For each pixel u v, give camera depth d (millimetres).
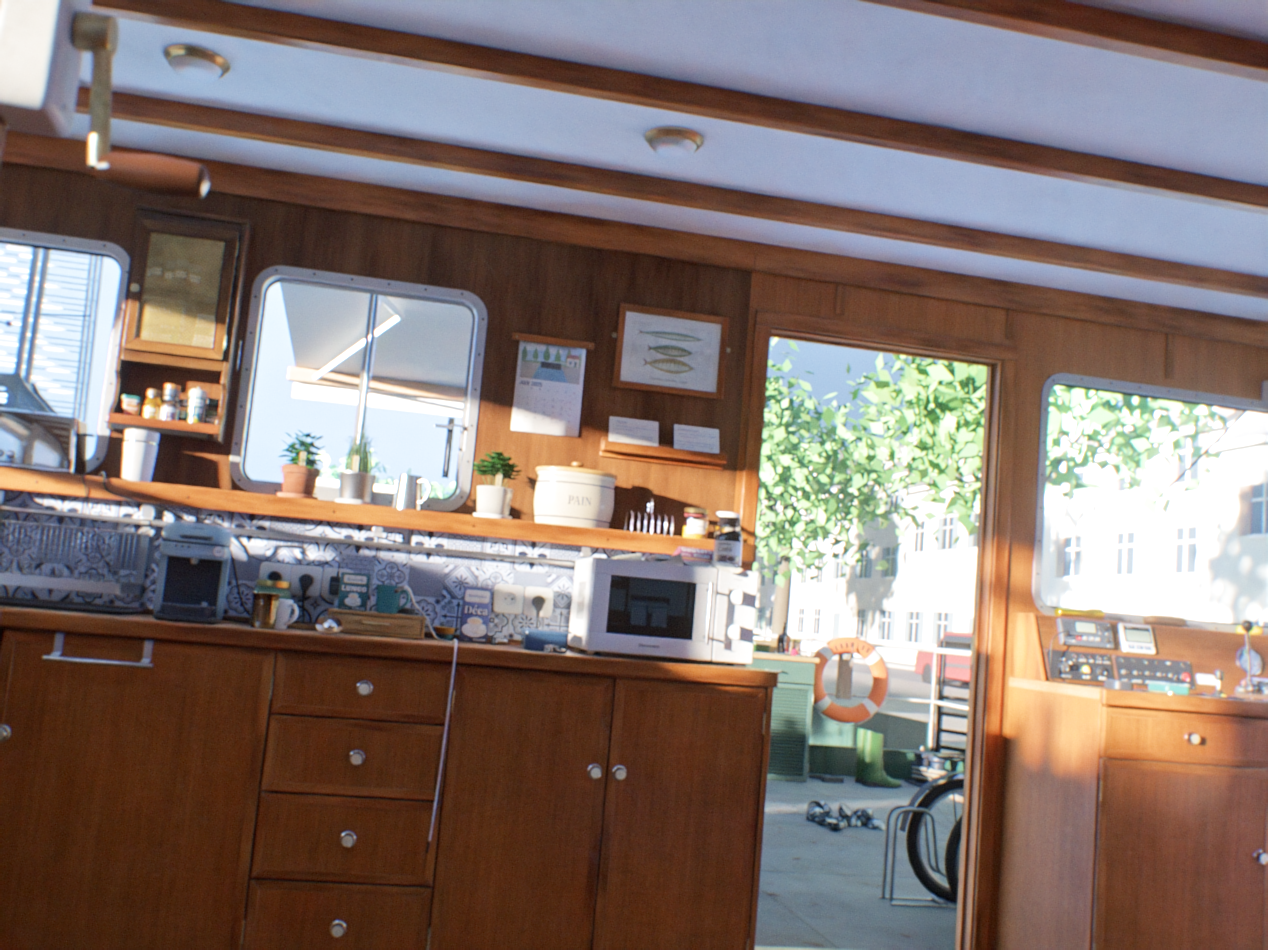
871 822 6322
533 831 2960
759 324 3864
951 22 2401
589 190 3373
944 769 8233
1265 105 2629
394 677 2929
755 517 3796
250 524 3328
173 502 3230
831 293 3937
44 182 3473
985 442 4054
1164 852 3381
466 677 2964
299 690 2881
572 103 2946
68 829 2748
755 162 3218
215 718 2837
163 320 3396
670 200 3397
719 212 3634
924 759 8452
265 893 2820
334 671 2902
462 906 2908
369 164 3486
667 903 3009
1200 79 2540
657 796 3031
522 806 2960
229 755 2835
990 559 3958
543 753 2984
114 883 2756
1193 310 4187
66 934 2725
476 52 2672
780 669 8053
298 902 2833
